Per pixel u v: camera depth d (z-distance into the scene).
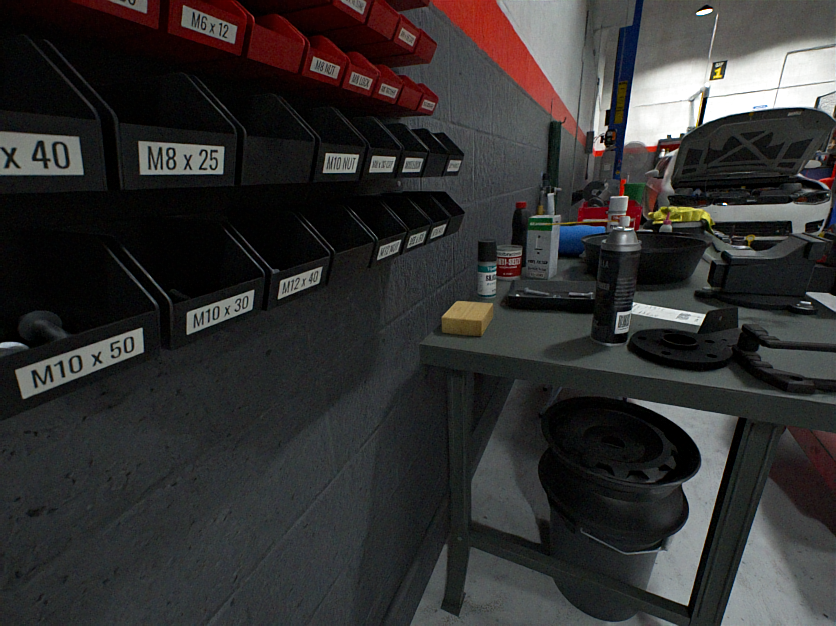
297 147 0.310
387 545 0.881
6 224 0.262
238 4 0.300
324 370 0.601
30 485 0.292
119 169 0.205
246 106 0.341
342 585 0.718
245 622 0.505
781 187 5.074
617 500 0.893
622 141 6.377
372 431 0.762
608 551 0.943
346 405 0.668
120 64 0.312
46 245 0.250
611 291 0.689
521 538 1.301
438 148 0.599
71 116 0.194
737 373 0.604
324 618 0.674
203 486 0.426
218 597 0.461
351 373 0.672
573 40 3.205
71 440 0.312
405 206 0.568
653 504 0.883
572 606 1.094
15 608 0.293
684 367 0.622
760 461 0.633
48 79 0.192
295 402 0.548
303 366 0.555
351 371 0.671
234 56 0.309
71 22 0.243
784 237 4.631
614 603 1.022
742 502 0.667
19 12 0.230
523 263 1.355
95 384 0.323
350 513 0.717
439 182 0.942
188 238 0.311
